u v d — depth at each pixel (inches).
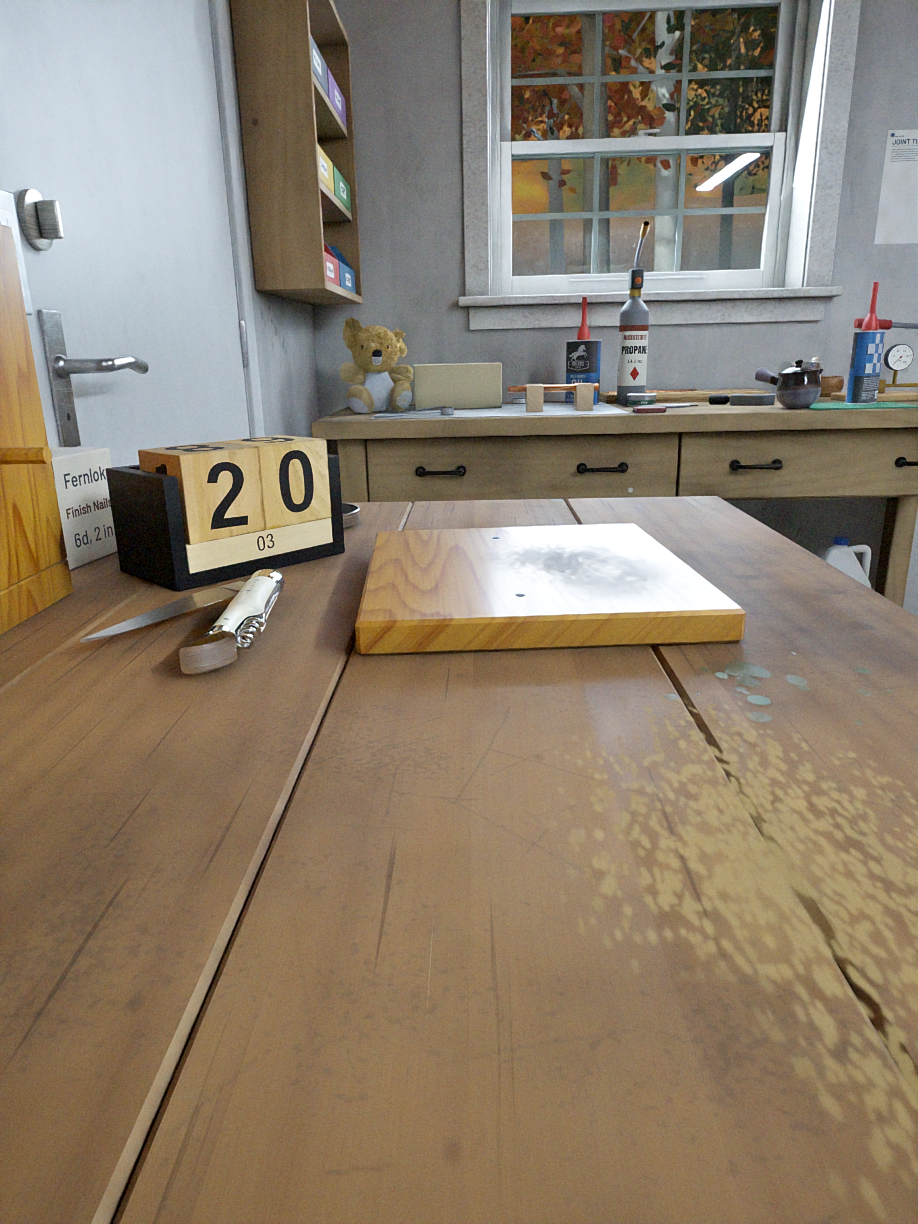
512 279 96.79
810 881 7.87
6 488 15.76
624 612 13.97
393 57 85.27
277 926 7.43
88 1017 6.46
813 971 6.74
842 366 93.04
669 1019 6.30
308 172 65.70
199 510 18.12
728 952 6.98
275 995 6.63
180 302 51.61
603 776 9.83
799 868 8.07
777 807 9.14
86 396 39.03
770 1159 5.20
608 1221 4.85
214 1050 6.12
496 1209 4.94
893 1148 5.25
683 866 8.15
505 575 16.44
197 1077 5.89
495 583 15.89
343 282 81.13
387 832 8.85
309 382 90.61
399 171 88.47
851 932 7.18
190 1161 5.28
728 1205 4.93
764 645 14.06
